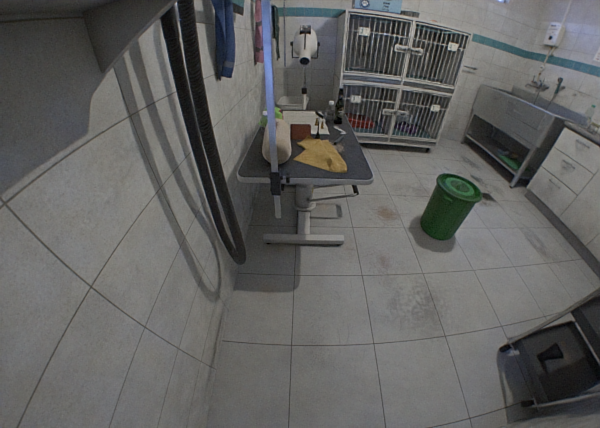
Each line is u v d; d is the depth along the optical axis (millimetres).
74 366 241
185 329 628
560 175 1460
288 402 763
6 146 163
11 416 129
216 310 903
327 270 1273
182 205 641
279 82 2514
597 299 555
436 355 890
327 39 2163
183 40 353
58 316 232
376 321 1039
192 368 640
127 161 396
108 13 229
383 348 934
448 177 1380
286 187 1883
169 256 568
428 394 763
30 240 201
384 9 1581
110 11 228
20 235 187
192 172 697
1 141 156
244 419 703
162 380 470
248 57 1250
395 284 1200
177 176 604
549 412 542
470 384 769
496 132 2730
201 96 429
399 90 1991
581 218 1266
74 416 214
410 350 919
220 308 953
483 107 2330
